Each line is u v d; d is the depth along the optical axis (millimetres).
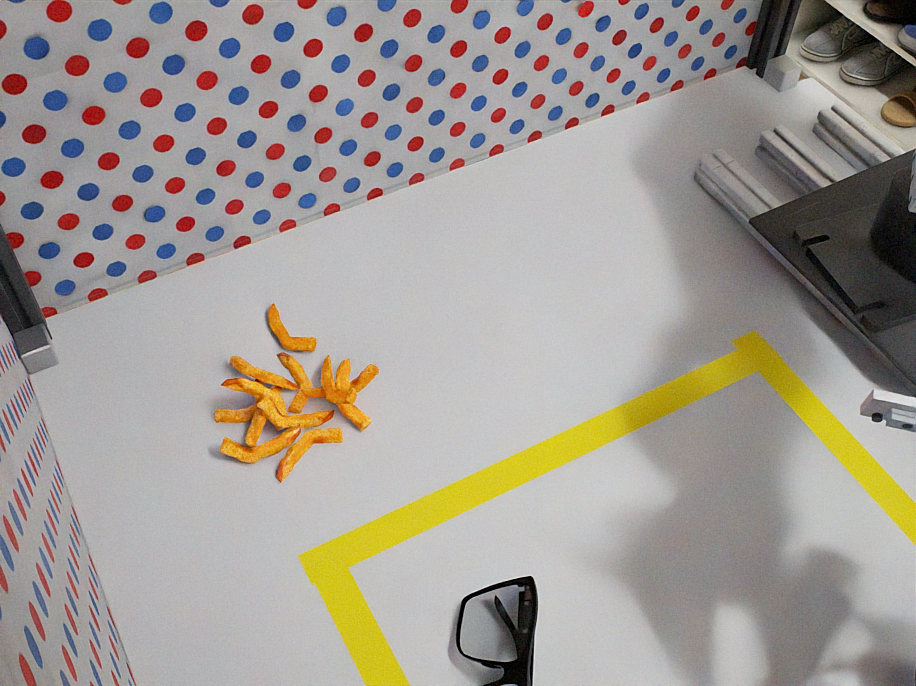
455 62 935
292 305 917
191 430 829
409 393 855
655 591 742
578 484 799
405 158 990
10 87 734
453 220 989
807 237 914
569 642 716
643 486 799
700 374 870
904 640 718
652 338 896
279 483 798
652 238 976
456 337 894
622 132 1078
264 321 904
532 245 968
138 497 788
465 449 820
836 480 804
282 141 898
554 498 791
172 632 718
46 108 761
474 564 754
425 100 949
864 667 705
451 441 824
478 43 932
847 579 749
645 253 963
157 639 714
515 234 977
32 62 729
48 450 771
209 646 712
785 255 915
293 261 952
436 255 958
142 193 862
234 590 739
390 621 725
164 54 779
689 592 741
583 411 845
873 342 853
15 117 753
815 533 773
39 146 780
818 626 725
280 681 696
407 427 833
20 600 405
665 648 714
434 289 931
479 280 938
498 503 788
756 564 756
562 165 1042
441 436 827
